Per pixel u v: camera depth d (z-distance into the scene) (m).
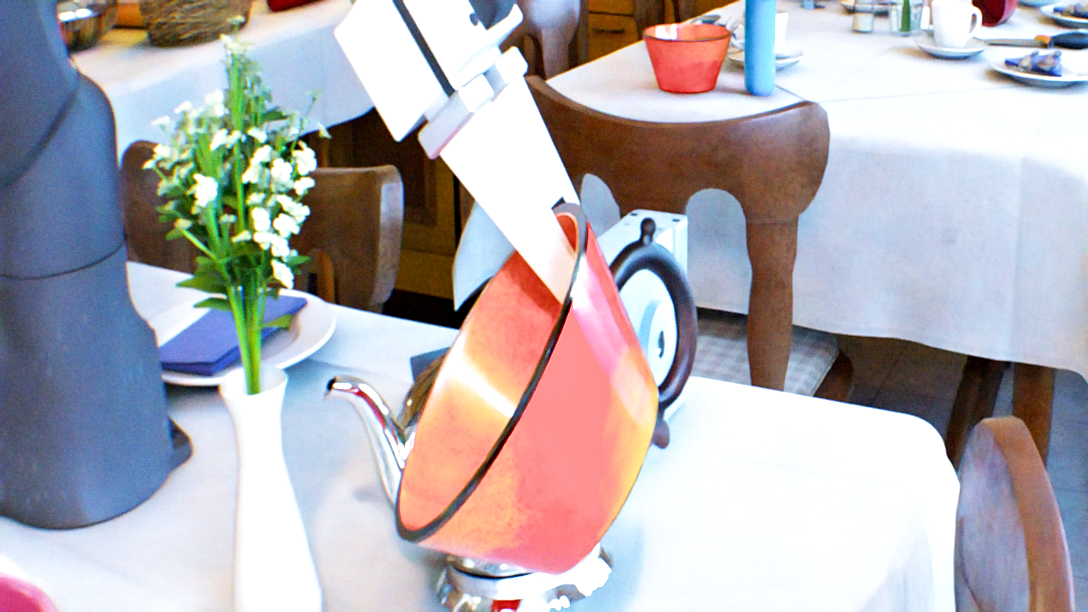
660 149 1.618
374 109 3.281
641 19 2.992
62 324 0.757
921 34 2.625
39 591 0.463
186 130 0.600
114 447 0.796
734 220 1.921
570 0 2.674
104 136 0.772
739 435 0.978
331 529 0.816
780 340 1.715
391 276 1.305
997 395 3.223
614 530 0.844
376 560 0.788
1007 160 1.793
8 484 0.768
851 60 2.337
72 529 0.774
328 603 0.739
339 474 0.884
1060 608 0.679
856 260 1.878
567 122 1.662
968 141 1.832
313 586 0.687
